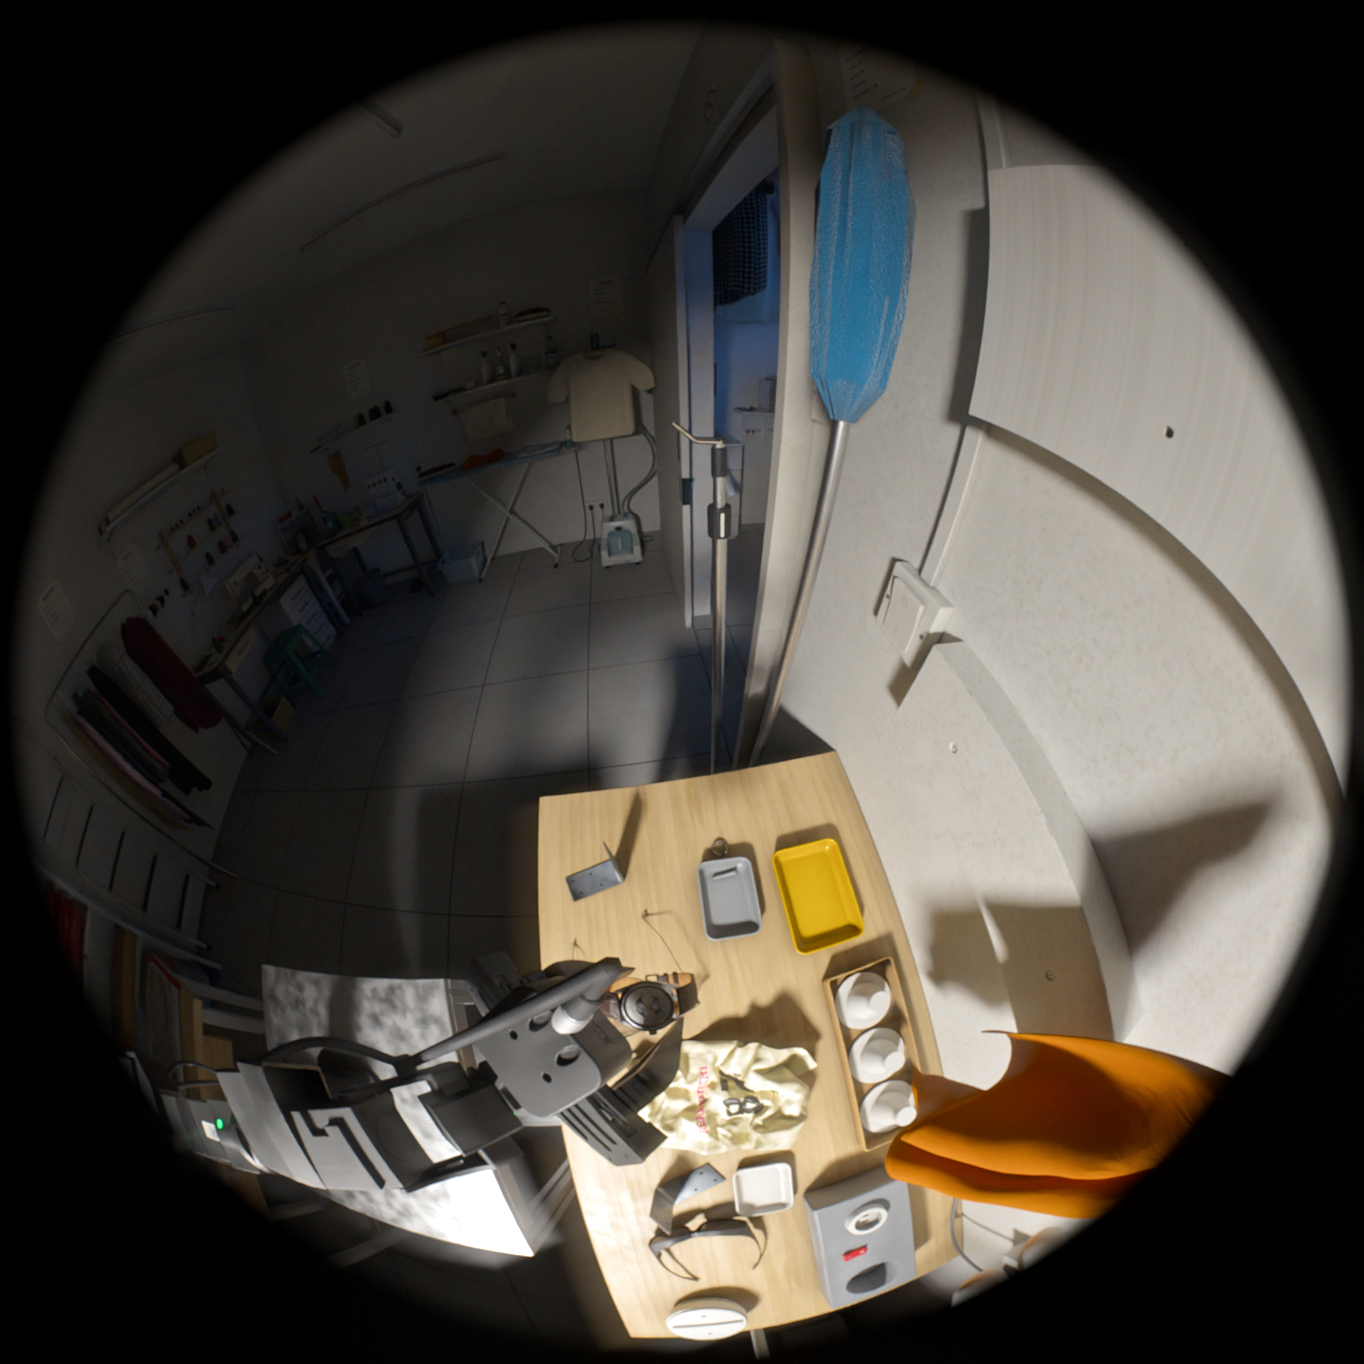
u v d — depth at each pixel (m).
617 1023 0.349
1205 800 0.062
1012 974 0.173
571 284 1.451
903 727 0.355
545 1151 0.541
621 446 2.440
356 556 2.405
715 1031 0.341
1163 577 0.090
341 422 1.643
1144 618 0.111
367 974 0.884
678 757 1.595
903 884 0.419
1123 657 0.133
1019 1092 0.077
